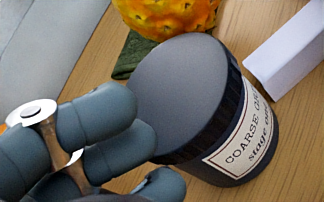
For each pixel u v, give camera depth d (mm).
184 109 170
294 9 252
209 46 179
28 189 76
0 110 396
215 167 187
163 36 244
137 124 110
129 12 229
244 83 184
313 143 194
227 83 160
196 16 232
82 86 418
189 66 182
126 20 243
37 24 414
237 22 289
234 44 280
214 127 160
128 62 350
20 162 73
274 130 205
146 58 212
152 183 109
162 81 192
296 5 252
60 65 445
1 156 70
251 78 252
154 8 218
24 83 414
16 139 76
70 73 457
